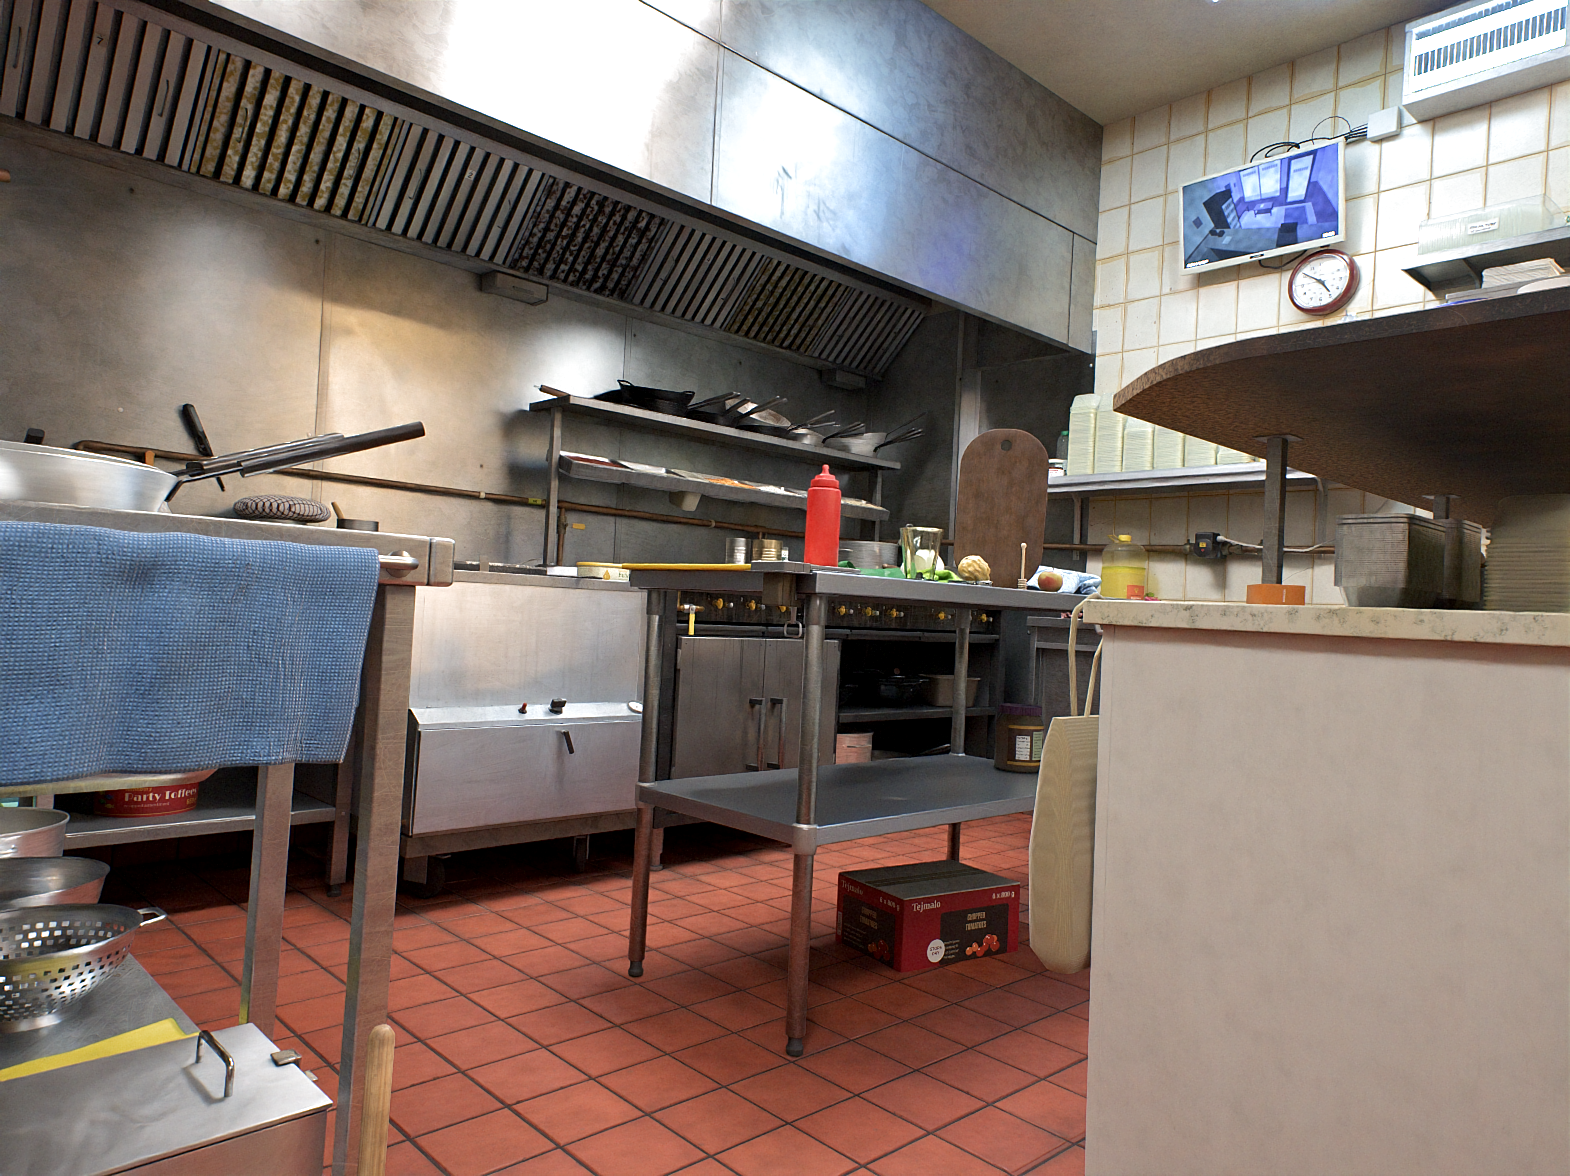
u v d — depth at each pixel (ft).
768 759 11.479
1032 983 7.919
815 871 10.949
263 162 10.389
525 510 12.818
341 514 10.886
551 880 10.111
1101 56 12.838
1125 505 13.999
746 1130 5.483
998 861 11.849
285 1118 3.408
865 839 12.629
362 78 10.166
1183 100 13.761
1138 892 4.560
